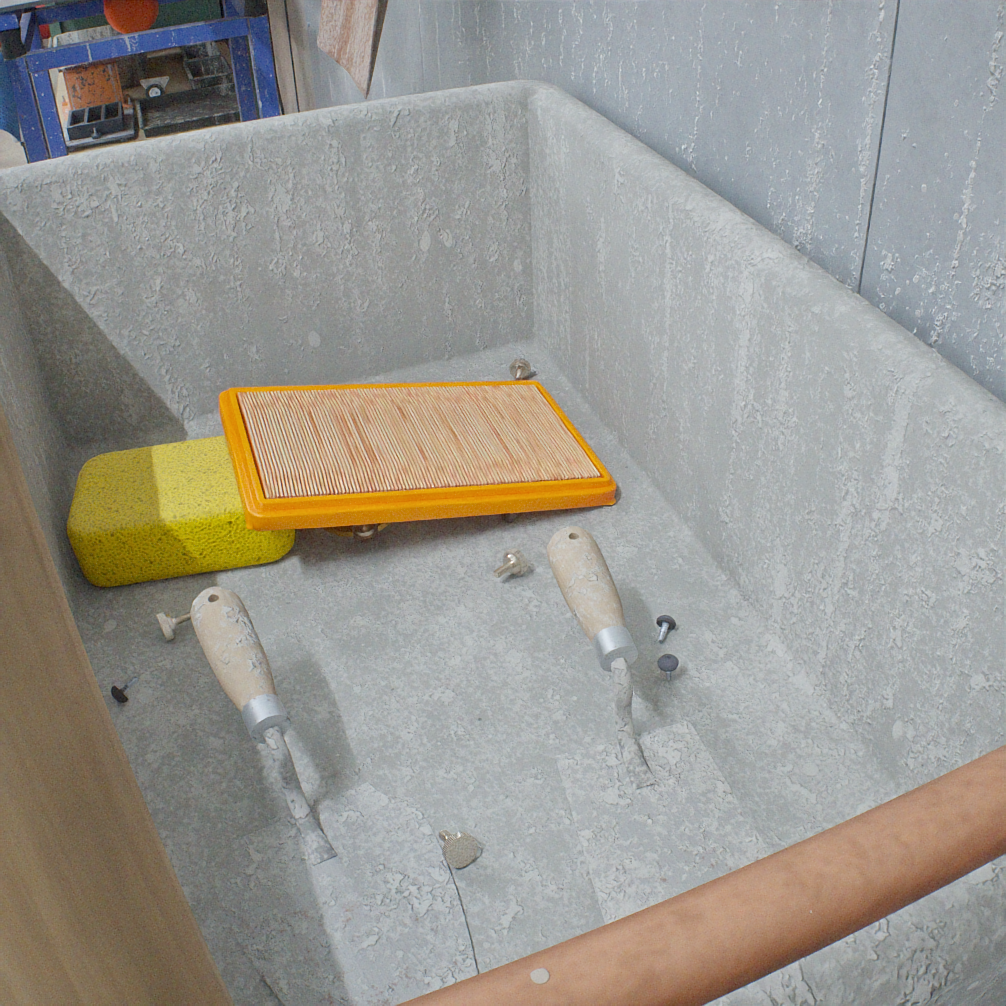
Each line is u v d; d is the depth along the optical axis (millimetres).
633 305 783
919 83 505
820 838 203
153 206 789
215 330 872
